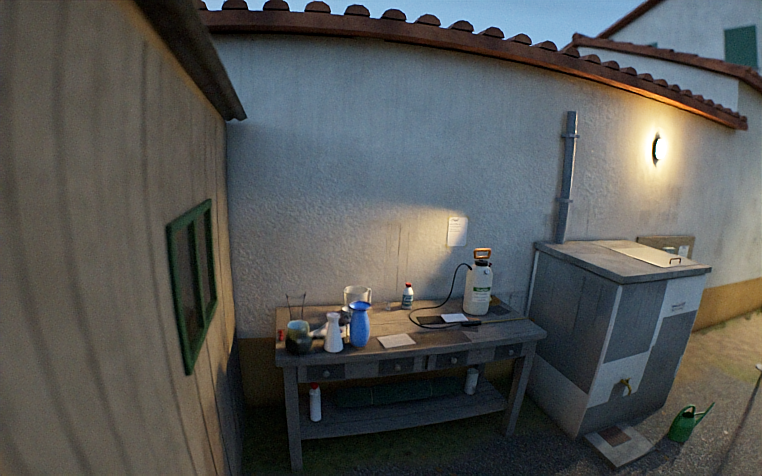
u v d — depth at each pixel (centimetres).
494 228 259.3
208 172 154.8
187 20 75.5
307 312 231.1
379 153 228.9
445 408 232.5
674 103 263.0
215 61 107.8
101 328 55.7
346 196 231.4
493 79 231.7
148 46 73.2
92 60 49.2
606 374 205.5
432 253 253.5
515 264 271.0
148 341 78.7
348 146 223.9
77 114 47.0
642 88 241.7
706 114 270.5
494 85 232.9
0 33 26.8
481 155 243.4
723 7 497.7
